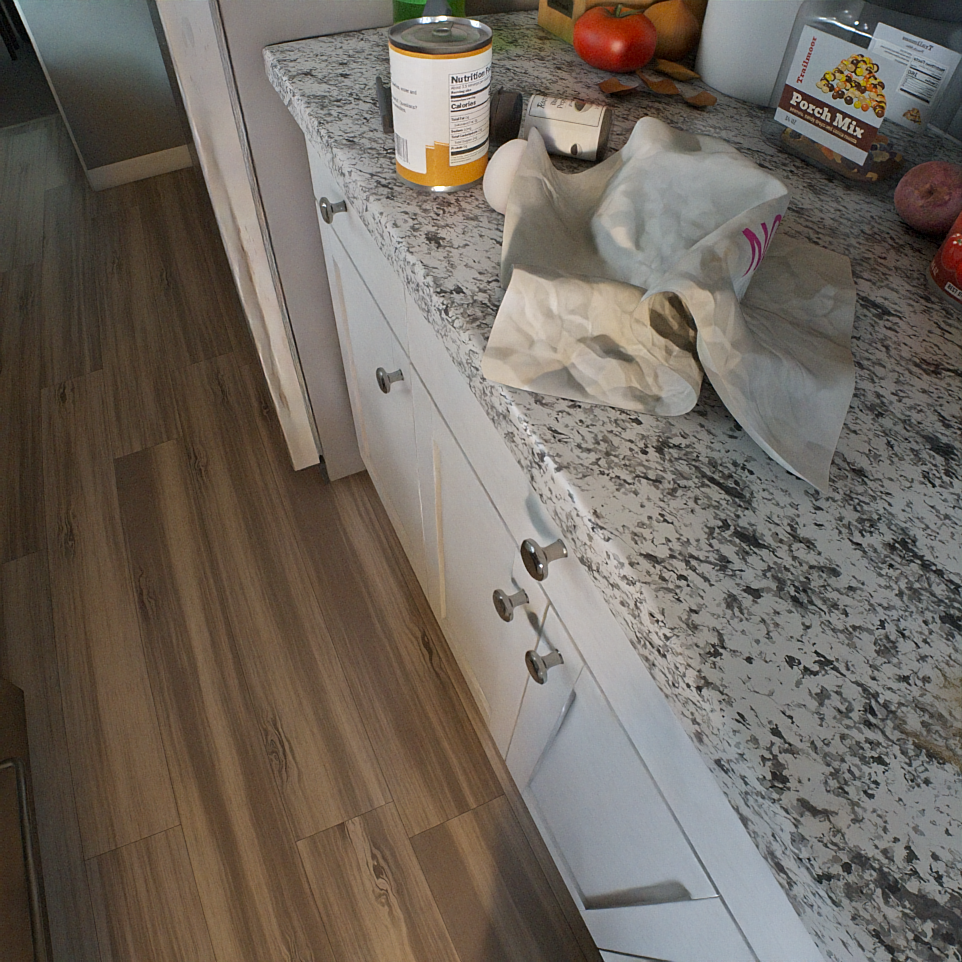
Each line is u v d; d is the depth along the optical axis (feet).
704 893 1.346
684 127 1.908
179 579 4.236
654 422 1.146
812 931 0.751
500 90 1.652
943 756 0.791
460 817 3.405
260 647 3.971
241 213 2.857
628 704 1.417
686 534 1.007
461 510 2.375
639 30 2.027
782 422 1.086
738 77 2.026
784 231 1.557
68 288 6.157
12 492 4.624
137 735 3.598
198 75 2.324
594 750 1.853
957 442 1.140
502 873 3.232
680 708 0.924
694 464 1.091
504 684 2.588
